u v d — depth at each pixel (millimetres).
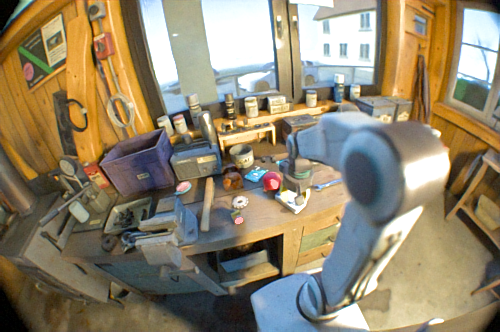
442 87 1178
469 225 908
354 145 139
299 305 397
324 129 216
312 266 1122
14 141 569
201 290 951
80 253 440
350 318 331
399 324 593
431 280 732
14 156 581
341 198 594
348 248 190
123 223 556
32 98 532
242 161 793
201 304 947
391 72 1036
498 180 674
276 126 994
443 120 1286
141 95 819
